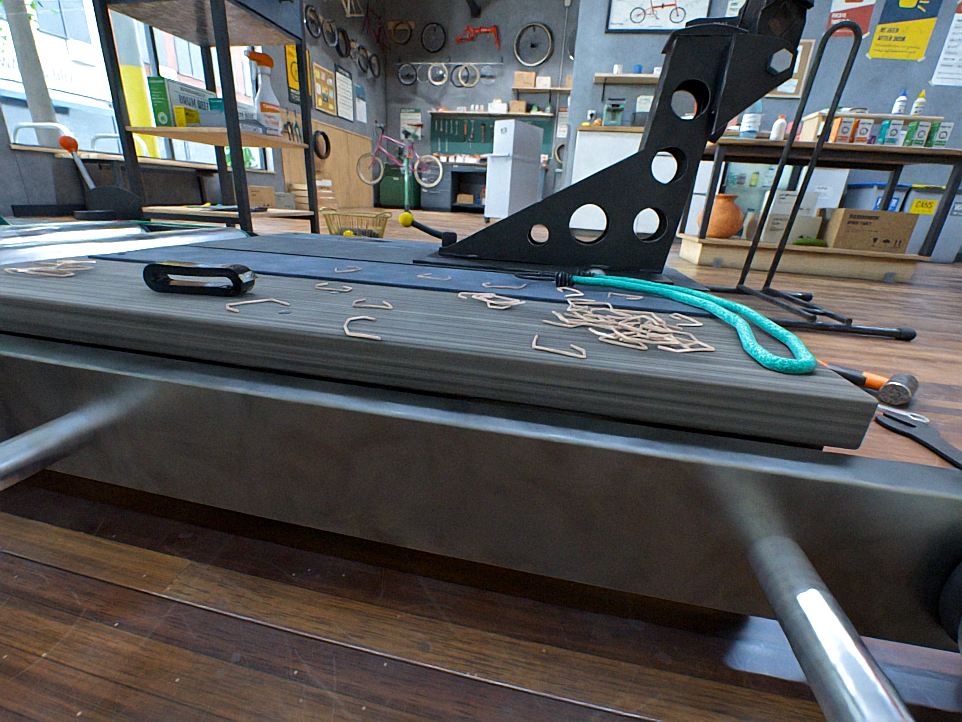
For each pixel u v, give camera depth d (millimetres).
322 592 284
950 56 3202
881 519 204
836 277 2057
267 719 212
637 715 224
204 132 1130
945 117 3337
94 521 329
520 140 4433
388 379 276
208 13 1106
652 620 278
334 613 270
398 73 7601
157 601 269
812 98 3475
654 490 224
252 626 258
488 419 239
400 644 254
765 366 259
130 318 302
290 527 338
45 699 212
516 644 258
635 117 3780
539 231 4019
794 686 241
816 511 210
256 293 367
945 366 823
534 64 7232
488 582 300
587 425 239
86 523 327
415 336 278
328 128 6232
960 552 202
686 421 246
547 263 560
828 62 3372
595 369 246
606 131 3356
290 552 314
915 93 3325
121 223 899
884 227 1998
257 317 299
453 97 7752
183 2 1043
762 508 215
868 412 223
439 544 268
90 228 831
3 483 247
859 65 3338
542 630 267
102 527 324
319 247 643
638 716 223
